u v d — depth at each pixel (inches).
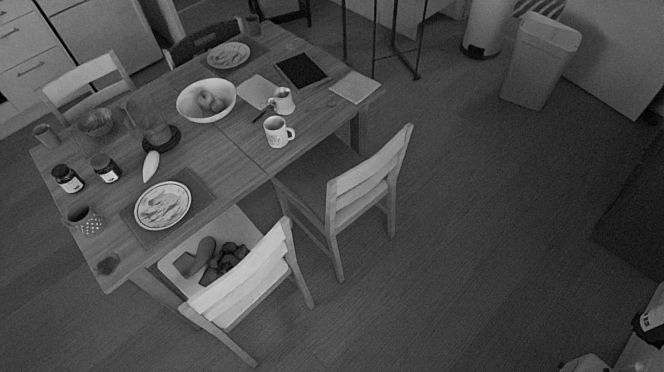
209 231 61.46
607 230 71.09
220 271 56.12
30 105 102.79
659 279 68.09
